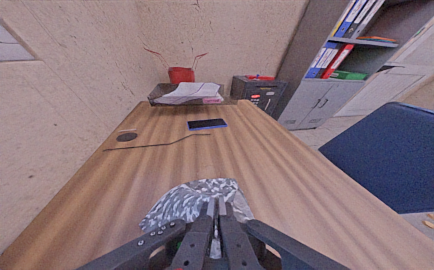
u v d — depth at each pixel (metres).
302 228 0.203
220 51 1.083
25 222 0.189
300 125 1.613
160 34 0.923
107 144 0.351
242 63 1.198
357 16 0.805
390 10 1.019
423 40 1.348
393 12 1.006
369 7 0.776
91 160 0.299
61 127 0.257
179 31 0.929
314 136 1.632
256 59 1.192
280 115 1.382
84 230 0.185
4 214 0.170
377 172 0.485
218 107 0.640
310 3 0.914
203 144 0.375
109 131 0.398
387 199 0.460
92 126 0.335
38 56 0.234
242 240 0.061
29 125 0.207
